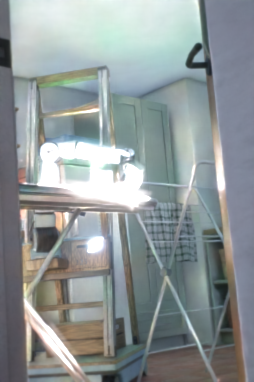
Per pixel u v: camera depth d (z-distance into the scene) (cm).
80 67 456.7
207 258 476.1
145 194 467.0
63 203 237.0
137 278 446.5
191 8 374.2
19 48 412.7
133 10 370.5
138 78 491.1
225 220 139.1
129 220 451.6
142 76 487.2
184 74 490.7
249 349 16.6
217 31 18.0
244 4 17.3
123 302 415.3
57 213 403.9
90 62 448.4
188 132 492.7
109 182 293.9
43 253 289.6
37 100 340.0
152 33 406.3
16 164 124.5
